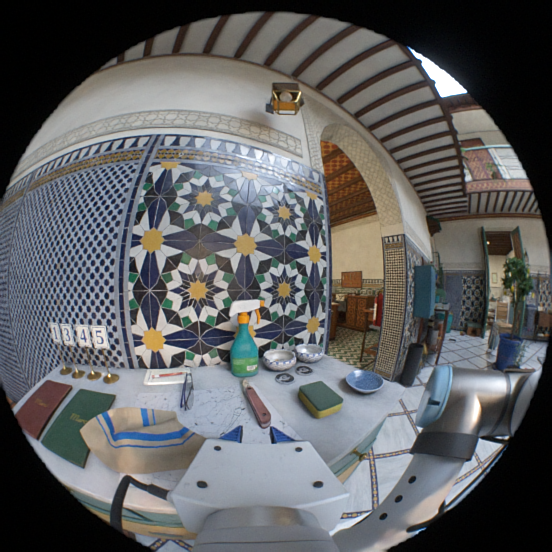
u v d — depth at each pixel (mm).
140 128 266
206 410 267
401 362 1439
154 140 315
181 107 318
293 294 613
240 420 250
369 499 222
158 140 323
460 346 1570
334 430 214
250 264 530
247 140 486
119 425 138
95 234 282
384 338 1530
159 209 381
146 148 309
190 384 358
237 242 505
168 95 255
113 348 329
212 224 464
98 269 301
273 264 569
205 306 470
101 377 254
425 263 1836
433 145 815
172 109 300
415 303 1435
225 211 479
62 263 217
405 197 1460
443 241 2723
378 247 3400
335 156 1737
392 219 1368
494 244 1563
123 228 332
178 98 289
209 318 477
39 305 149
